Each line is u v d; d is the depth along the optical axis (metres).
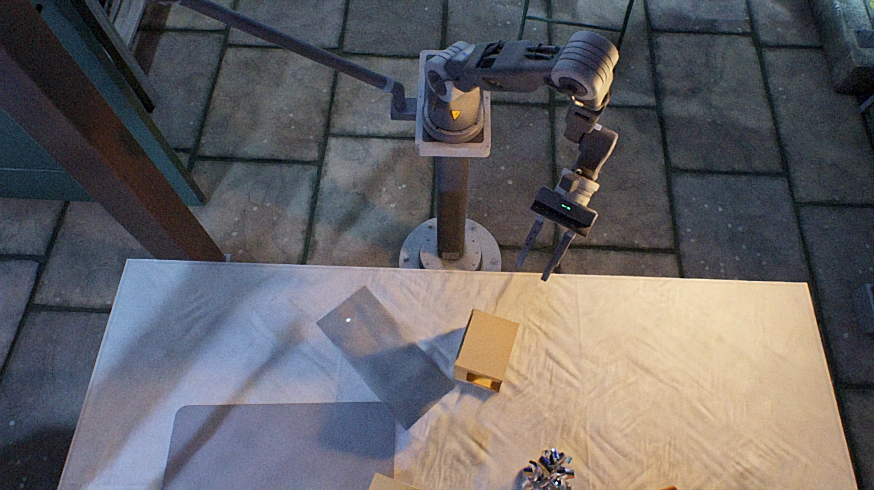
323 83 2.544
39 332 2.060
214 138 2.417
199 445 1.139
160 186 1.606
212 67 2.579
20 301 2.109
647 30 2.692
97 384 1.191
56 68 1.181
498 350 1.121
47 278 2.147
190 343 1.228
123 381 1.194
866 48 2.440
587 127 0.971
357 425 1.156
